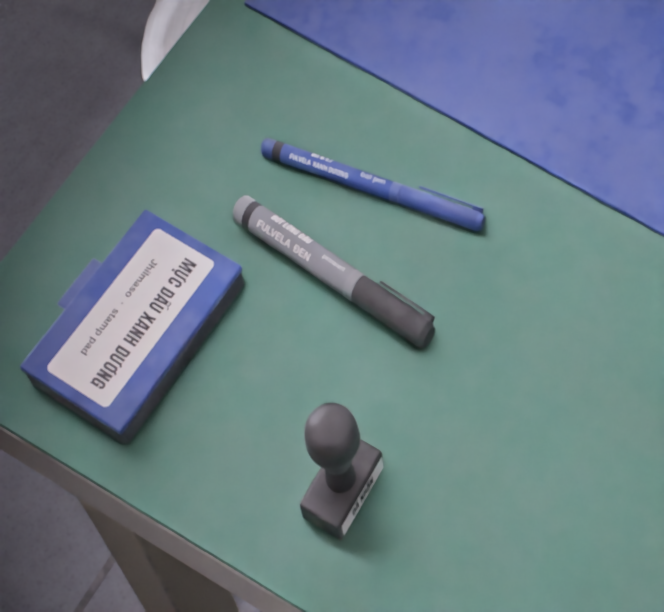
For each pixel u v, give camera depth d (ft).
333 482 1.989
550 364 2.191
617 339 2.217
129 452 2.097
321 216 2.326
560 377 2.180
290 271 2.269
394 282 2.262
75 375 2.103
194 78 2.472
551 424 2.137
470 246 2.302
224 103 2.445
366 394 2.157
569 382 2.175
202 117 2.428
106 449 2.099
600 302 2.252
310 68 2.490
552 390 2.168
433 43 2.513
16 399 2.139
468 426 2.132
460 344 2.206
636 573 2.017
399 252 2.293
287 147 2.354
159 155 2.383
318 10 2.548
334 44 2.507
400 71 2.478
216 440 2.111
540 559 2.025
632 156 2.392
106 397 2.085
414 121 2.433
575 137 2.410
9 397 2.140
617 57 2.506
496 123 2.422
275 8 2.548
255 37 2.524
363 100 2.455
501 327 2.224
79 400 2.081
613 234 2.321
